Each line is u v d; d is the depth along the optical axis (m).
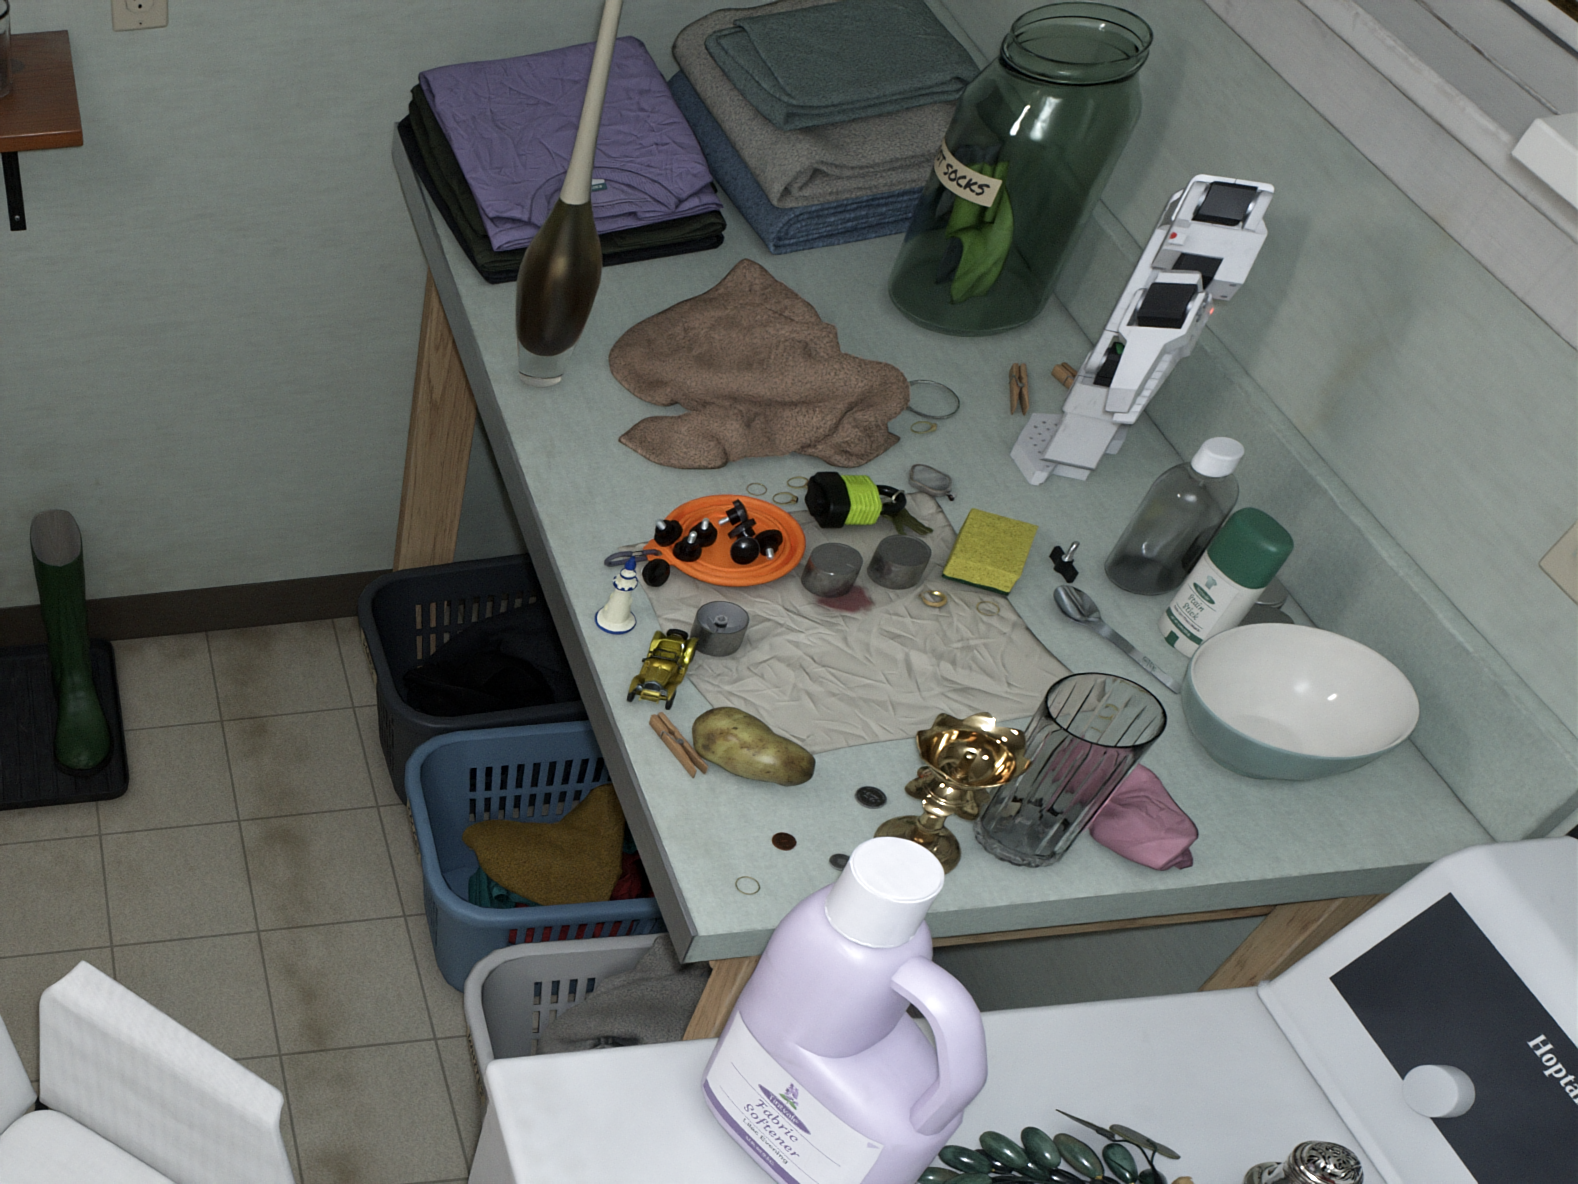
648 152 1.823
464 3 2.019
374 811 2.534
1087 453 1.493
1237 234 1.226
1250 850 1.274
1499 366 1.254
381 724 2.557
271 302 2.307
